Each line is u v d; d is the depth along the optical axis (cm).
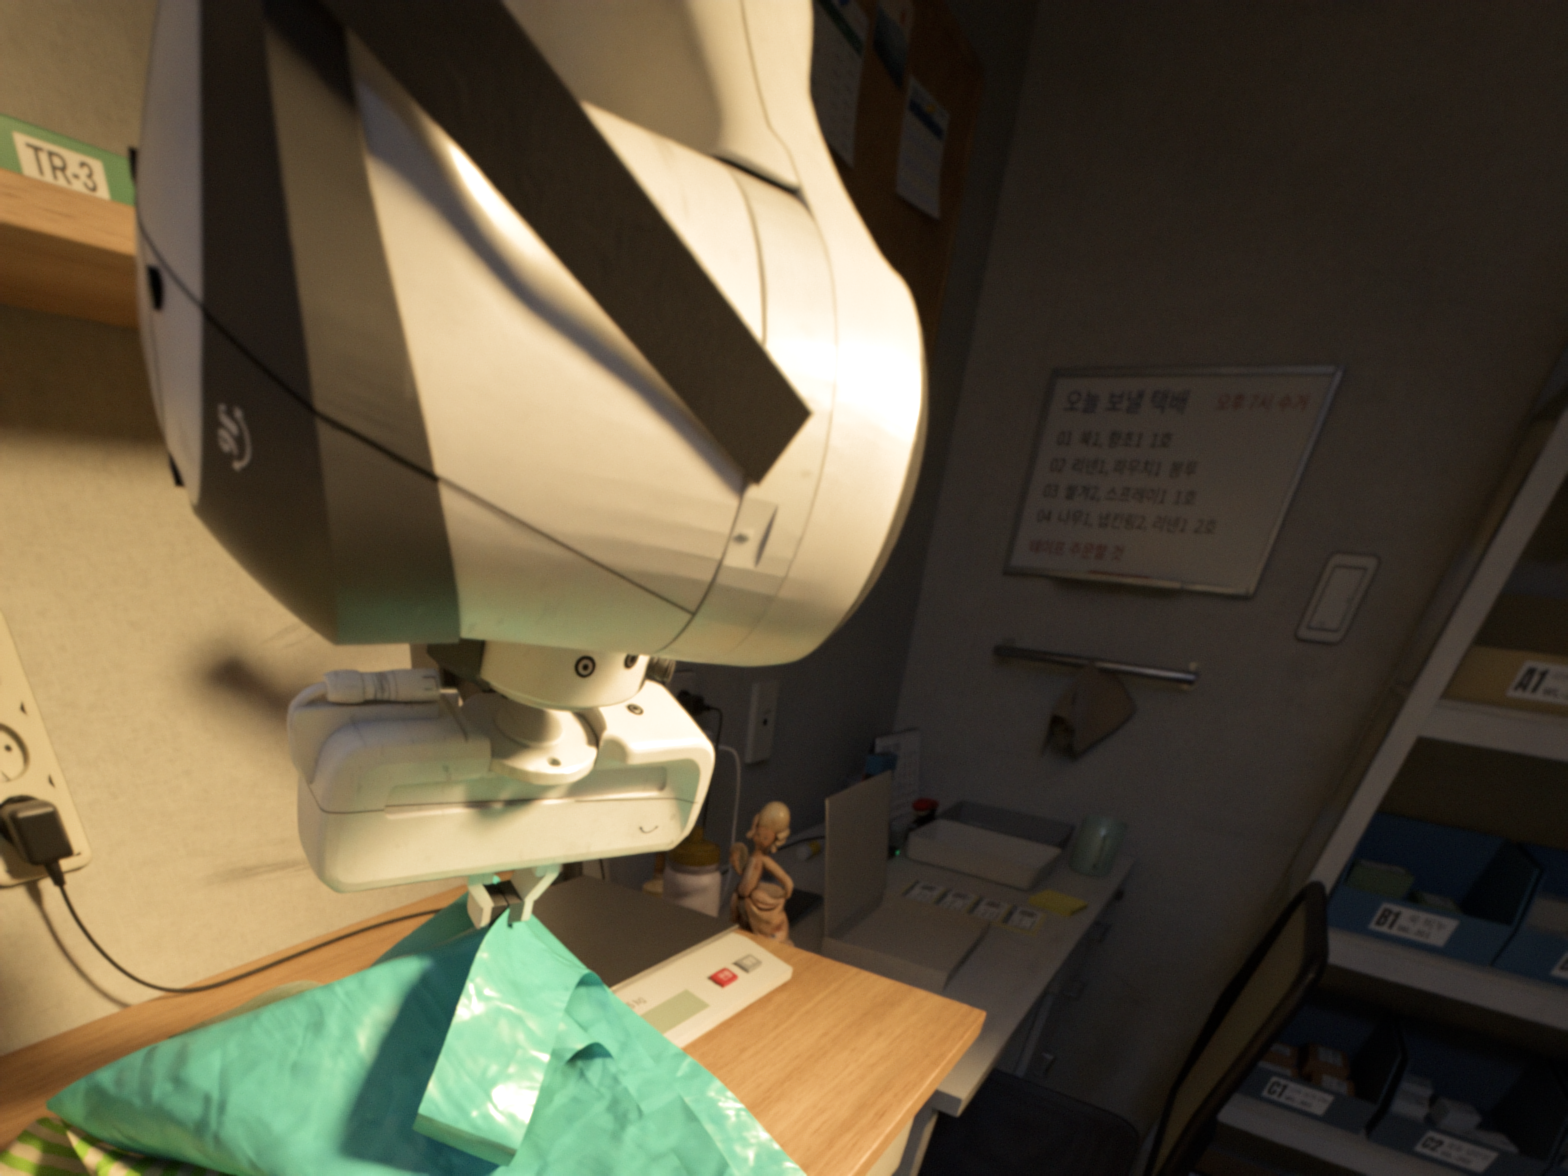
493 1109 38.8
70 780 54.6
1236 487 120.5
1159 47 102.2
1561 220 90.7
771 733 129.3
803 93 16.1
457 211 11.6
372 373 12.3
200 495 14.4
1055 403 128.1
